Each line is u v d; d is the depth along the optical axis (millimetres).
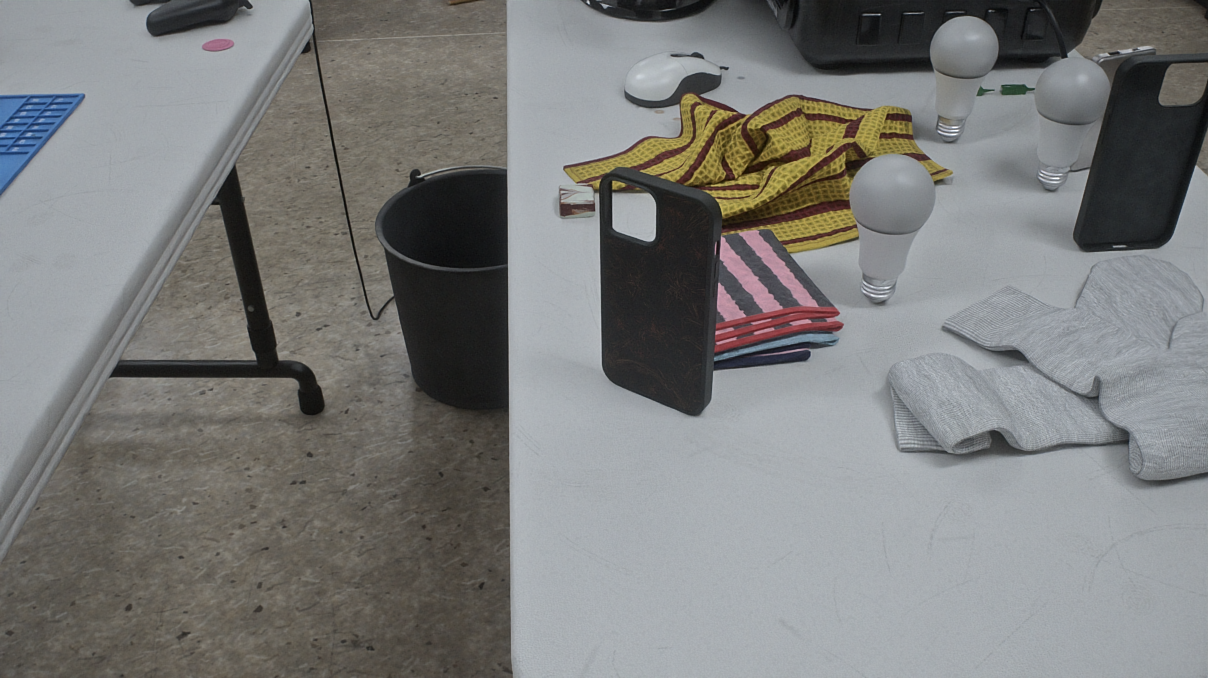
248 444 1677
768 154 999
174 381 1800
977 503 693
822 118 1076
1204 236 942
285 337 1893
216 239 2149
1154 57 831
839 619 622
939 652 603
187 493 1594
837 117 1080
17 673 1347
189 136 1109
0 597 1442
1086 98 927
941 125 1070
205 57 1270
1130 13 3065
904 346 822
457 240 1845
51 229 968
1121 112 859
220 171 1111
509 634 1391
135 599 1439
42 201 1008
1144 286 860
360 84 2720
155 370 1691
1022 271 901
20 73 1242
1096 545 664
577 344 828
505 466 1635
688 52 1266
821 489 704
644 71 1147
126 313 903
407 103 2630
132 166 1060
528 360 813
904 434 732
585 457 730
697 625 620
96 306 873
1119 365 740
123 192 1020
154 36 1324
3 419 765
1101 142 867
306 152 2436
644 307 735
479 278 1577
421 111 2595
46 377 802
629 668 597
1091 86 926
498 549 1505
